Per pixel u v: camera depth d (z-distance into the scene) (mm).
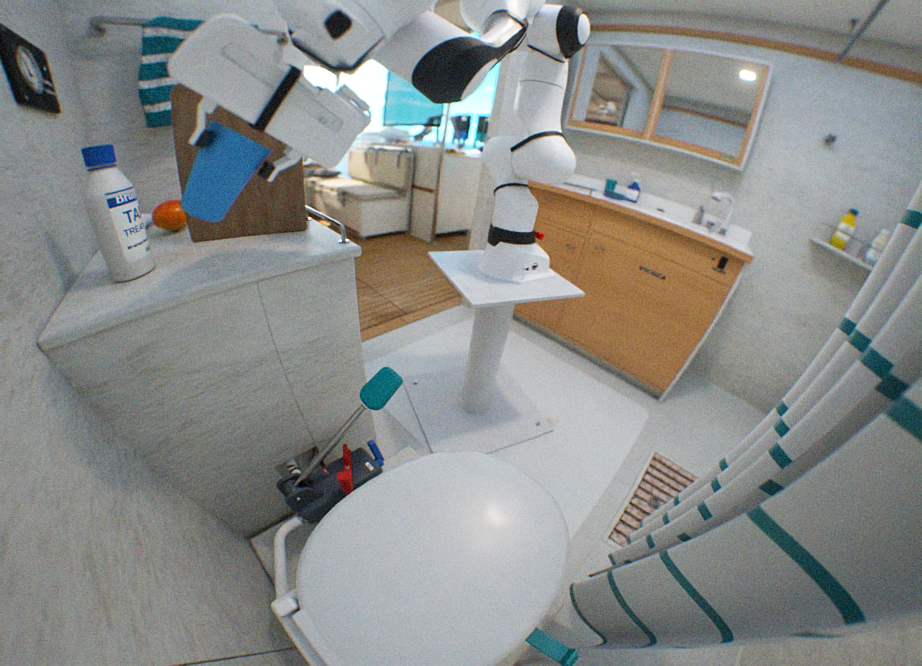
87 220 308
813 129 763
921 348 103
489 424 1125
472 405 1128
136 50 289
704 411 1336
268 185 419
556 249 1454
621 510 866
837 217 835
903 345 135
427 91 285
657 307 1217
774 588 158
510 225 730
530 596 313
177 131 291
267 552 518
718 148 1019
